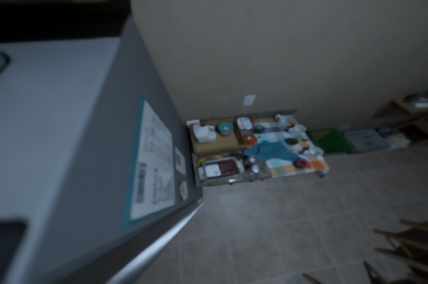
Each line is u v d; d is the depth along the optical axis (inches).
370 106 52.24
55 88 7.95
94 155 6.76
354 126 73.60
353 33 23.32
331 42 24.35
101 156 7.19
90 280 5.43
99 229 6.21
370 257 52.38
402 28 23.69
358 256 52.53
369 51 27.41
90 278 5.44
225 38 21.19
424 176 70.41
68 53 10.34
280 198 64.11
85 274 5.29
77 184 5.62
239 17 18.81
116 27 13.36
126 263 7.51
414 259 47.18
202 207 61.80
